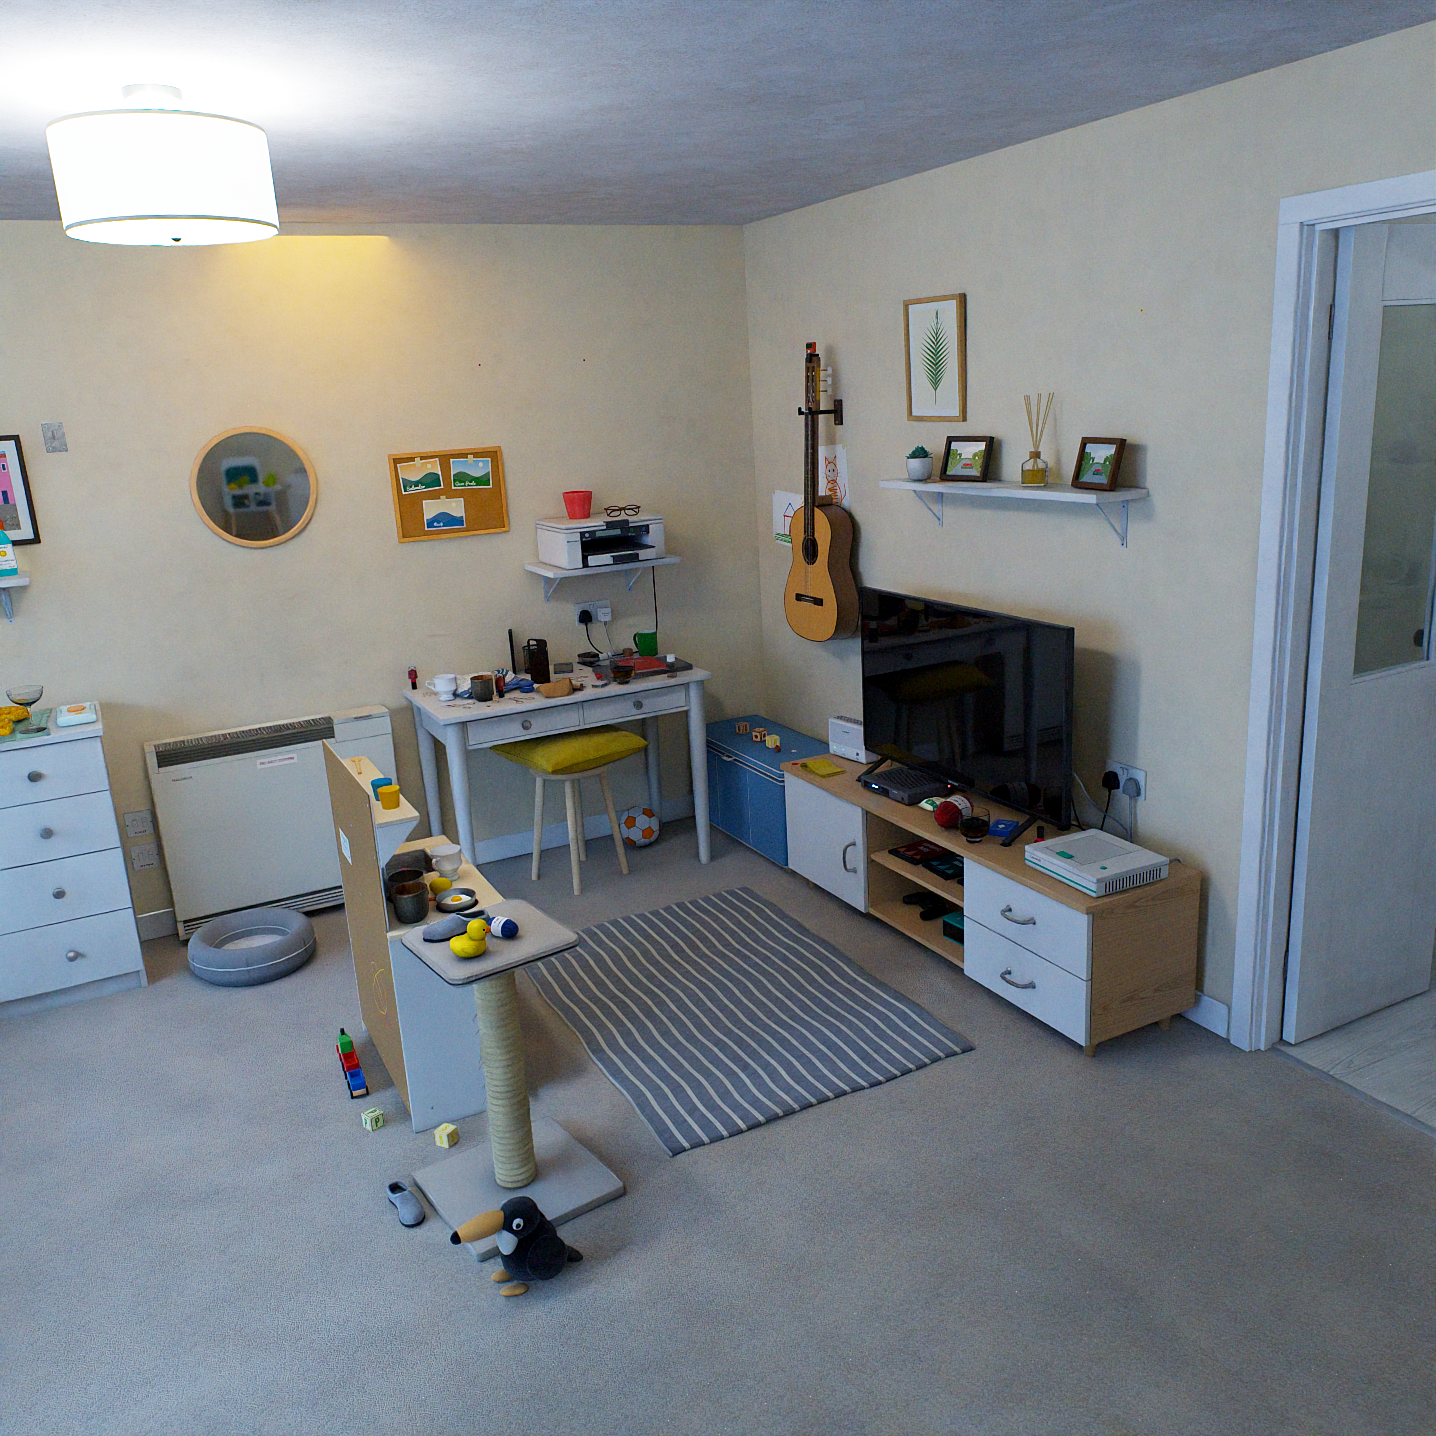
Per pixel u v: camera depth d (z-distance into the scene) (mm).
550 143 3000
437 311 4283
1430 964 3400
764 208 4321
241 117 2561
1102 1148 2827
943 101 2796
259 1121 3134
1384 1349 2219
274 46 2079
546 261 4421
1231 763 3087
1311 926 3119
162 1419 2223
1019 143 3373
